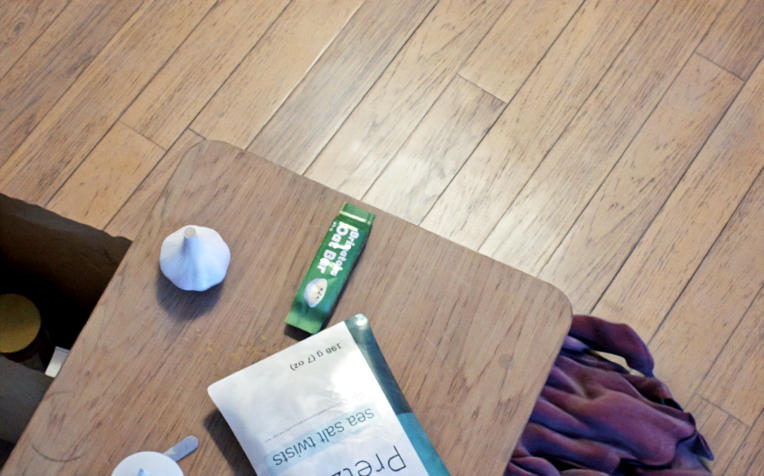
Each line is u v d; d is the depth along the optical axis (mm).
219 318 1508
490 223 2279
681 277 2257
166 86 2345
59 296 2124
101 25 2379
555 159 2319
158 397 1478
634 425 2078
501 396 1488
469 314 1517
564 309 1521
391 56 2374
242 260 1531
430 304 1519
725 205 2300
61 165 2293
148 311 1509
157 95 2339
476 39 2389
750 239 2281
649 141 2334
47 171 2289
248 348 1498
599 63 2380
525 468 2062
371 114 2337
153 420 1470
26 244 2010
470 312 1518
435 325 1512
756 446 2168
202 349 1496
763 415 2185
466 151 2320
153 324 1504
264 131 2322
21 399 1950
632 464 2109
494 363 1500
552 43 2390
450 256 1538
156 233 1538
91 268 2008
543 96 2356
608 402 2086
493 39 2389
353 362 1456
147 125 2320
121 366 1488
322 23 2391
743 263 2267
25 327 2038
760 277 2260
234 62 2363
